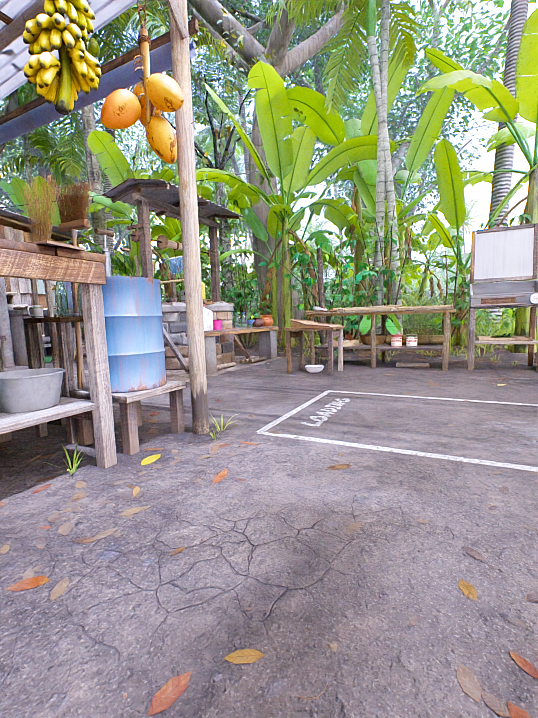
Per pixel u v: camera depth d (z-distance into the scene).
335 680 0.567
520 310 4.512
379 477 1.271
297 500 1.128
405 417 2.001
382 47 5.091
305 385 3.026
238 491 1.199
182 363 3.932
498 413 2.026
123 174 6.647
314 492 1.176
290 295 6.049
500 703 0.525
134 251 7.471
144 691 0.559
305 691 0.552
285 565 0.834
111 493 1.211
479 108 4.122
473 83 3.469
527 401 2.275
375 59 5.121
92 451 1.613
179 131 1.626
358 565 0.827
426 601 0.717
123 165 6.542
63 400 1.466
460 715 0.513
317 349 4.167
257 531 0.970
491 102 4.013
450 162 4.574
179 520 1.035
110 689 0.563
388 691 0.548
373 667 0.586
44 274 1.166
